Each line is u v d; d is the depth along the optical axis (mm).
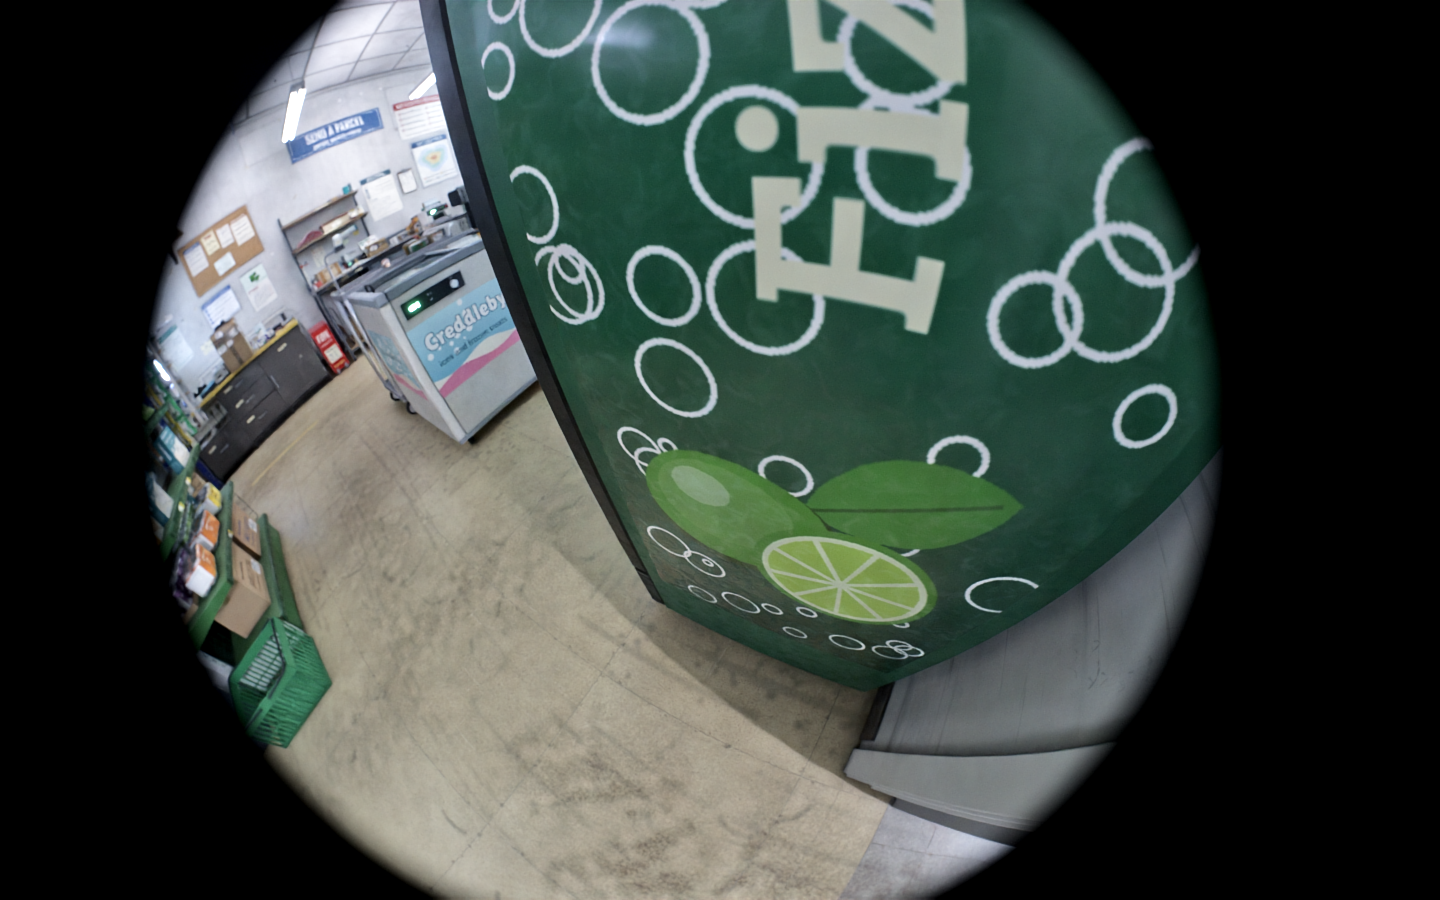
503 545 1200
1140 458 117
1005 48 62
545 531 1233
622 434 416
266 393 2021
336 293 1526
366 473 1573
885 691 661
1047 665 220
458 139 238
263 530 1086
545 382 439
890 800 491
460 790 566
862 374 212
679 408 330
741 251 201
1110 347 107
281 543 1221
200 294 1430
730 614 698
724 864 442
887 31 85
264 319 2195
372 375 2494
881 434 232
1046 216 99
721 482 375
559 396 443
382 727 666
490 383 1585
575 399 422
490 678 839
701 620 867
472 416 1540
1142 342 92
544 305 333
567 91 171
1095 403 127
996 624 288
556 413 480
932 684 474
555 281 301
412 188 3222
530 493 1373
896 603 360
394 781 538
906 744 427
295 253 2147
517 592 1058
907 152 120
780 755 644
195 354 1526
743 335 242
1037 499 184
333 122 2007
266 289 2123
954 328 161
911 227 142
